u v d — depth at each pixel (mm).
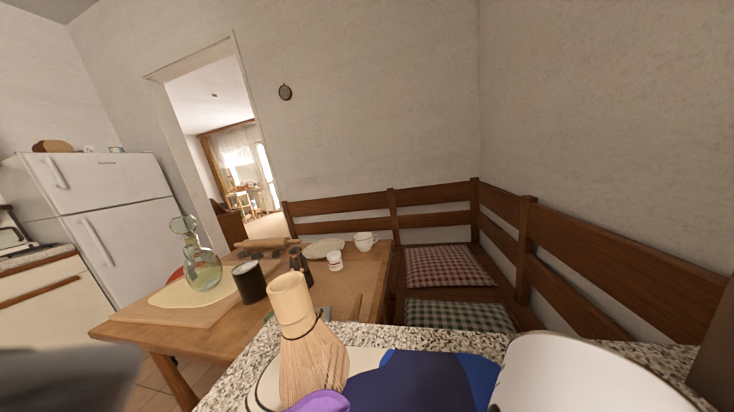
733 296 101
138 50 1359
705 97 241
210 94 2968
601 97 372
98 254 1141
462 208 1162
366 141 1175
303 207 1383
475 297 757
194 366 1147
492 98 839
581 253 407
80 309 1084
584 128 415
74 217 1070
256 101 1264
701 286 233
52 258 998
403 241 1321
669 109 276
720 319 107
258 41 1146
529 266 610
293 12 1056
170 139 1549
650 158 304
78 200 1090
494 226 860
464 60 944
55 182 1021
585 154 419
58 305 1017
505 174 790
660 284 275
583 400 76
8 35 1219
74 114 1455
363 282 548
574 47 419
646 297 294
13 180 1047
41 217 1096
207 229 1761
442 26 925
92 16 1366
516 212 658
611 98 354
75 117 1458
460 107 1008
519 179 690
